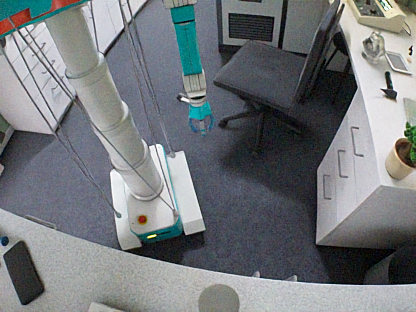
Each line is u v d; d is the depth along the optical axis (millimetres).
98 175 1601
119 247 1347
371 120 796
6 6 371
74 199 1516
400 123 785
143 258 464
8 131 1821
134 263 459
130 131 880
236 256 1297
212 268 1271
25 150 1759
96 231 1400
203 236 1366
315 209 1403
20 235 490
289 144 1647
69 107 1967
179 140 1709
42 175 1625
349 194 943
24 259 450
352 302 390
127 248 1253
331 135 1668
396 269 1109
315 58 948
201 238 1360
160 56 2225
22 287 416
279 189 1485
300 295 411
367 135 833
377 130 773
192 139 1708
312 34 1850
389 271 1155
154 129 1772
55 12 417
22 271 435
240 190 1498
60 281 437
